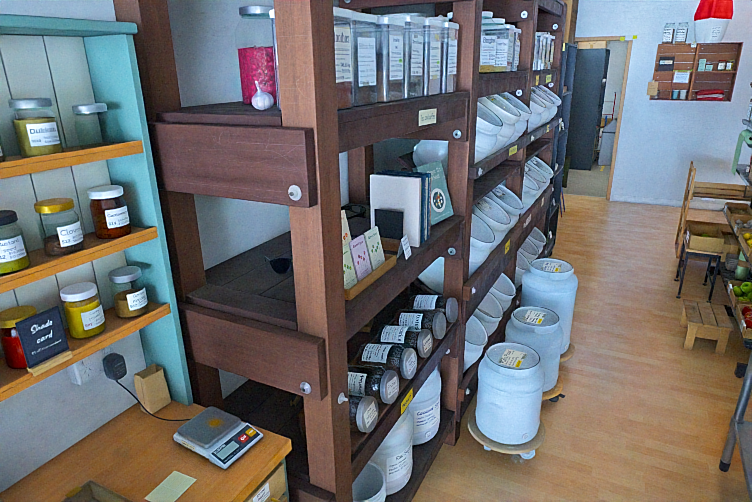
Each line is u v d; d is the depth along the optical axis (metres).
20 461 1.192
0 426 1.140
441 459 2.471
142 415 1.408
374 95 1.385
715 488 2.266
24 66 1.064
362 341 2.133
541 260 3.197
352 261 1.478
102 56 1.158
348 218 2.063
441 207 2.020
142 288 1.365
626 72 6.473
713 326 3.244
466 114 1.959
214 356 1.399
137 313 1.276
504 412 2.336
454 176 2.098
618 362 3.243
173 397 1.463
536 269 3.035
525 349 2.468
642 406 2.822
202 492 1.148
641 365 3.205
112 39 1.126
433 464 2.441
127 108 1.174
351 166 2.307
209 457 1.225
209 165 1.182
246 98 1.413
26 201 1.108
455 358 2.336
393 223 1.751
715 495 2.229
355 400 1.654
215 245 1.667
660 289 4.273
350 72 1.222
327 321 1.219
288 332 1.263
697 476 2.335
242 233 1.777
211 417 1.330
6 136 1.053
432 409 2.225
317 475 1.413
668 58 6.186
